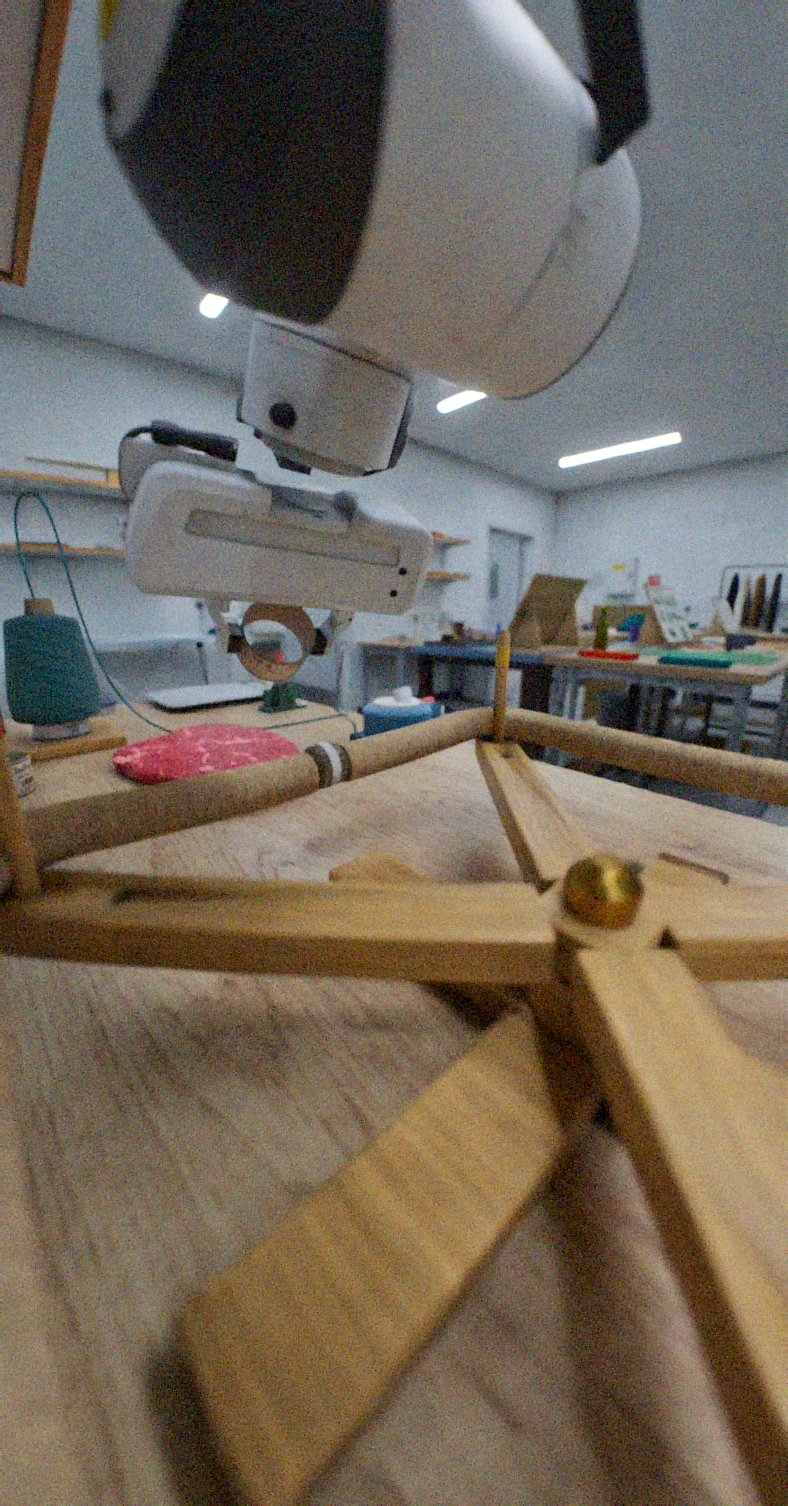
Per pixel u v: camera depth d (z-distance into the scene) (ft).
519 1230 0.374
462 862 0.993
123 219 5.565
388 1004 0.626
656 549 17.625
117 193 5.148
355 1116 0.477
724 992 0.628
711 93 3.881
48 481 7.801
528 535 19.297
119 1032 0.573
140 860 0.996
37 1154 0.424
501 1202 0.353
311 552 0.948
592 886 0.481
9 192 0.677
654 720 8.338
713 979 0.478
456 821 1.190
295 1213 0.347
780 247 5.830
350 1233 0.333
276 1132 0.459
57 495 8.486
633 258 0.481
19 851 0.526
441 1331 0.298
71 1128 0.452
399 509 1.040
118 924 0.495
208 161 0.287
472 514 16.669
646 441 13.579
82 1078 0.508
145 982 0.658
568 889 0.507
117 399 8.792
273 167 0.284
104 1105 0.479
